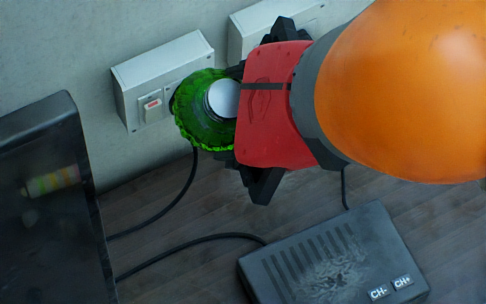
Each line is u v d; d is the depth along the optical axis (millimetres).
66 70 1011
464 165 584
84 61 1014
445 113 569
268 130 798
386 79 586
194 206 1243
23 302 966
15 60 954
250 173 863
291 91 740
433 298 1199
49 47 965
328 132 684
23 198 800
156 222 1231
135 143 1211
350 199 1256
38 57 969
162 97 1084
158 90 1065
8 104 1007
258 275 1162
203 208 1243
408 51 574
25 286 938
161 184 1256
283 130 778
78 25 960
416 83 572
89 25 969
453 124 570
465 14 578
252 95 834
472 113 567
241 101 852
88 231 911
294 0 1096
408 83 576
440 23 573
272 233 1230
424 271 1215
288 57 795
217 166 1270
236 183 1260
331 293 1155
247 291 1181
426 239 1234
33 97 1020
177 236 1224
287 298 1150
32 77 990
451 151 580
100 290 1042
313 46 718
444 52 566
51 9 919
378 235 1191
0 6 879
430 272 1215
